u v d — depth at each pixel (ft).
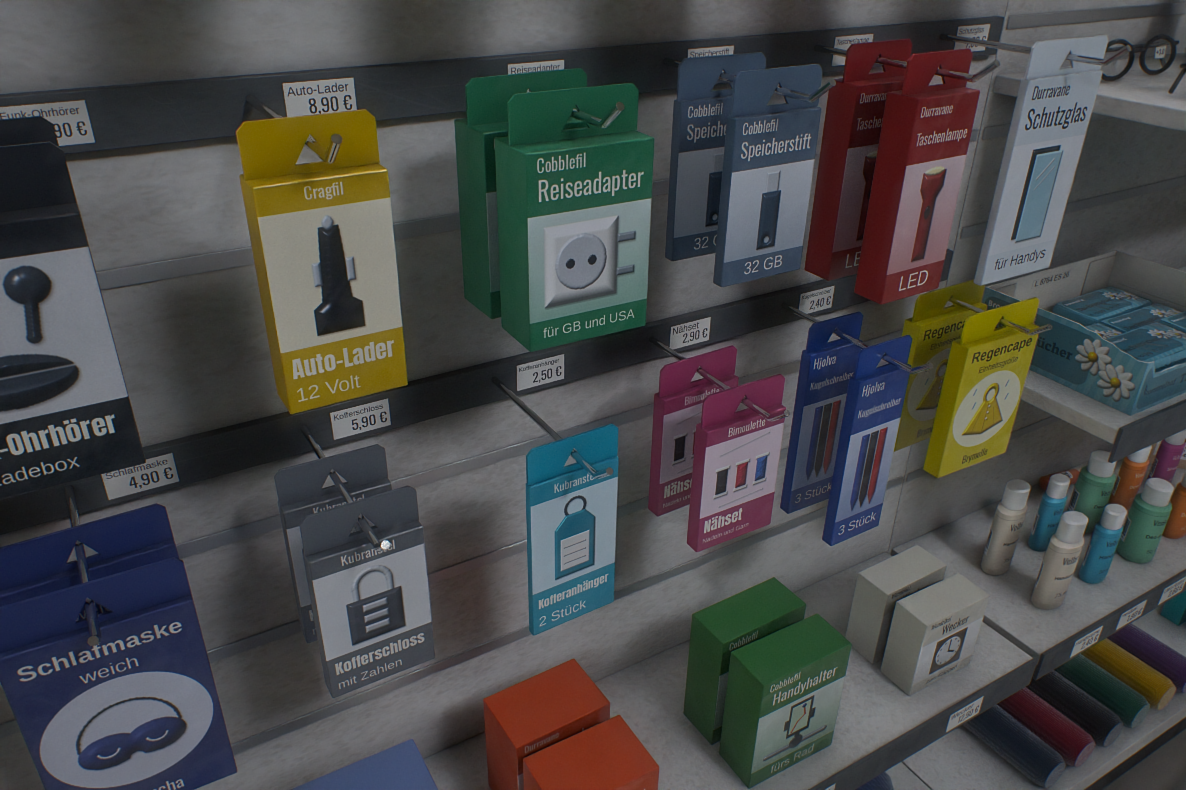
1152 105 2.433
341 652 1.848
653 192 2.312
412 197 1.987
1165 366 2.830
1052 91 2.287
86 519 1.917
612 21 2.056
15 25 1.501
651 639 3.117
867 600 3.075
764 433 2.255
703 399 2.355
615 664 3.072
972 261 3.148
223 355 1.919
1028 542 3.713
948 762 3.927
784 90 1.823
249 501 2.097
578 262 1.694
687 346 2.575
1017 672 3.106
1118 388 2.824
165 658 1.647
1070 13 2.852
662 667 3.111
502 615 2.689
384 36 1.812
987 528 3.816
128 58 1.603
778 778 2.727
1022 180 2.380
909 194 2.119
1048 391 2.946
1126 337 2.922
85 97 1.572
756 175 1.893
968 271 3.161
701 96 1.975
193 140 1.691
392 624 1.887
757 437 2.248
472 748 2.809
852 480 2.550
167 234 1.760
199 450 1.953
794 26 2.325
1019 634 3.271
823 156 2.283
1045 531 3.632
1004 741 3.887
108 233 1.706
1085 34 2.941
